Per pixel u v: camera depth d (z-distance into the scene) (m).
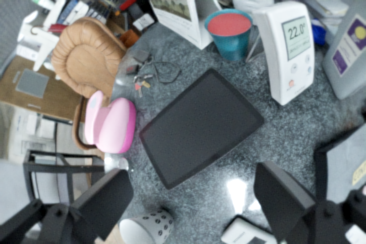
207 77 0.196
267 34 0.081
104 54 0.494
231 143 0.164
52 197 0.899
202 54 0.224
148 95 0.267
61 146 2.797
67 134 2.524
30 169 0.349
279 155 0.142
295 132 0.135
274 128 0.151
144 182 0.234
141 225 0.137
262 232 0.117
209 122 0.183
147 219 0.157
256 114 0.154
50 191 0.916
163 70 0.261
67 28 0.309
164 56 0.269
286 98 0.130
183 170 0.188
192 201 0.186
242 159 0.166
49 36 0.421
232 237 0.130
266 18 0.065
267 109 0.159
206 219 0.170
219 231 0.156
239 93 0.169
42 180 0.868
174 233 0.187
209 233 0.161
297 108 0.137
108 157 0.300
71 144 2.245
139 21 0.757
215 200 0.171
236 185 0.162
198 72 0.221
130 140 0.259
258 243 0.109
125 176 0.063
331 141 0.098
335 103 0.096
